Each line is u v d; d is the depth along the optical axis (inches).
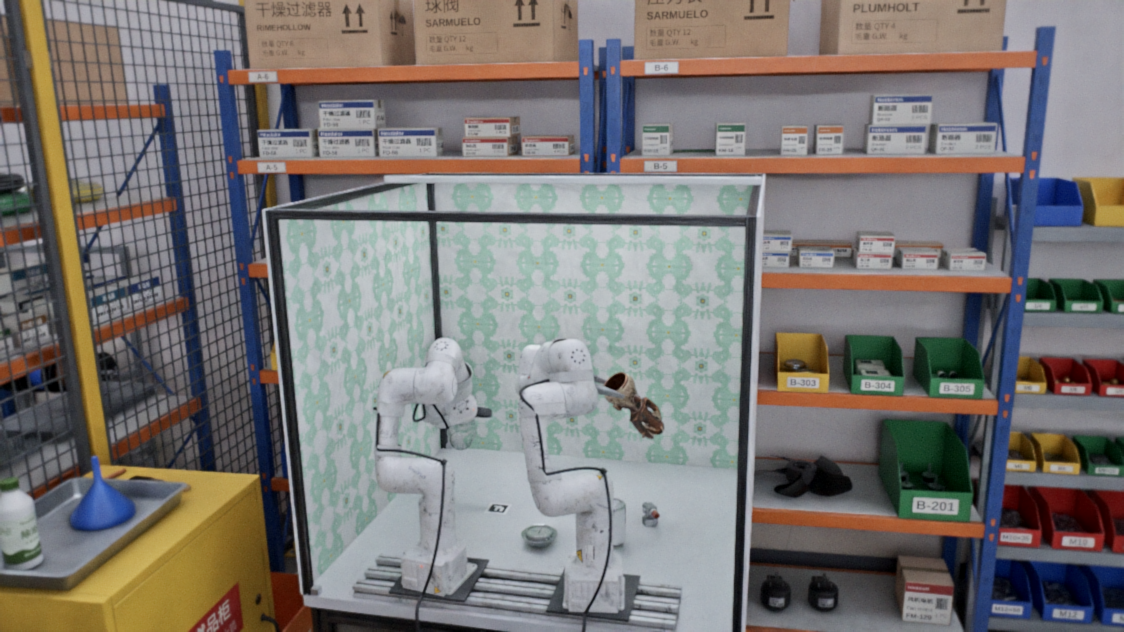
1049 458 113.16
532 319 104.91
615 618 71.93
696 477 101.53
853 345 111.99
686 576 80.67
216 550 82.03
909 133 99.97
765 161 99.55
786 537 130.10
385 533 89.63
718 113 117.19
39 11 84.85
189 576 77.92
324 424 81.36
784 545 130.46
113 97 107.17
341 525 85.49
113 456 97.76
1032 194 95.35
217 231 134.41
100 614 67.21
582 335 103.95
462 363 79.95
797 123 115.73
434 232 104.25
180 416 110.51
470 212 66.54
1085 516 116.13
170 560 75.13
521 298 104.58
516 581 79.43
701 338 100.75
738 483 66.77
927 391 103.85
